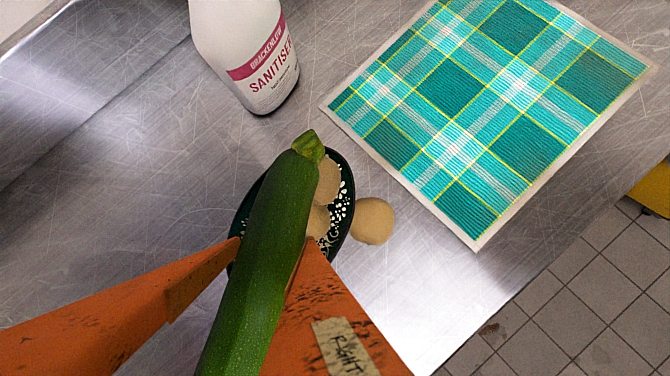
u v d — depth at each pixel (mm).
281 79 285
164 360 281
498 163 277
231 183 309
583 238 1074
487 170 277
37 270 316
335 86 317
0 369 58
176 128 330
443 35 310
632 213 1071
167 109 336
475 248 265
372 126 300
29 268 318
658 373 970
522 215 268
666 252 1035
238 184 308
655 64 278
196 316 286
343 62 321
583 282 1047
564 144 273
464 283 263
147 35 318
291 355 61
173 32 336
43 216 328
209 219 304
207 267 126
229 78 244
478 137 284
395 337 261
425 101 298
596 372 990
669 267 1025
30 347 64
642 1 294
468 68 299
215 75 338
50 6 254
